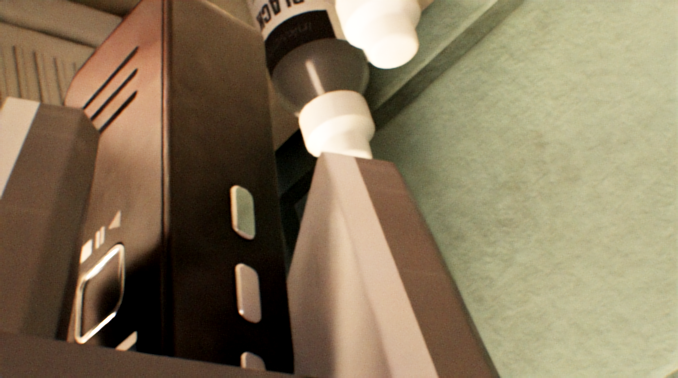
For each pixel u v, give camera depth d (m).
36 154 0.094
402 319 0.081
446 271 0.092
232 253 0.111
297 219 0.625
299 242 0.116
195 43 0.128
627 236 0.469
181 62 0.124
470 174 0.538
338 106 0.452
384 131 0.586
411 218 0.100
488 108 0.537
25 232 0.080
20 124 0.100
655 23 0.477
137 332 0.104
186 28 0.129
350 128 0.451
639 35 0.482
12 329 0.067
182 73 0.123
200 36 0.130
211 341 0.102
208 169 0.116
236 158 0.121
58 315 0.074
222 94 0.126
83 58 0.464
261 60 0.136
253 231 0.115
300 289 0.111
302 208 0.621
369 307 0.082
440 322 0.081
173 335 0.099
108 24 0.487
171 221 0.108
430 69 0.572
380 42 0.396
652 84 0.473
